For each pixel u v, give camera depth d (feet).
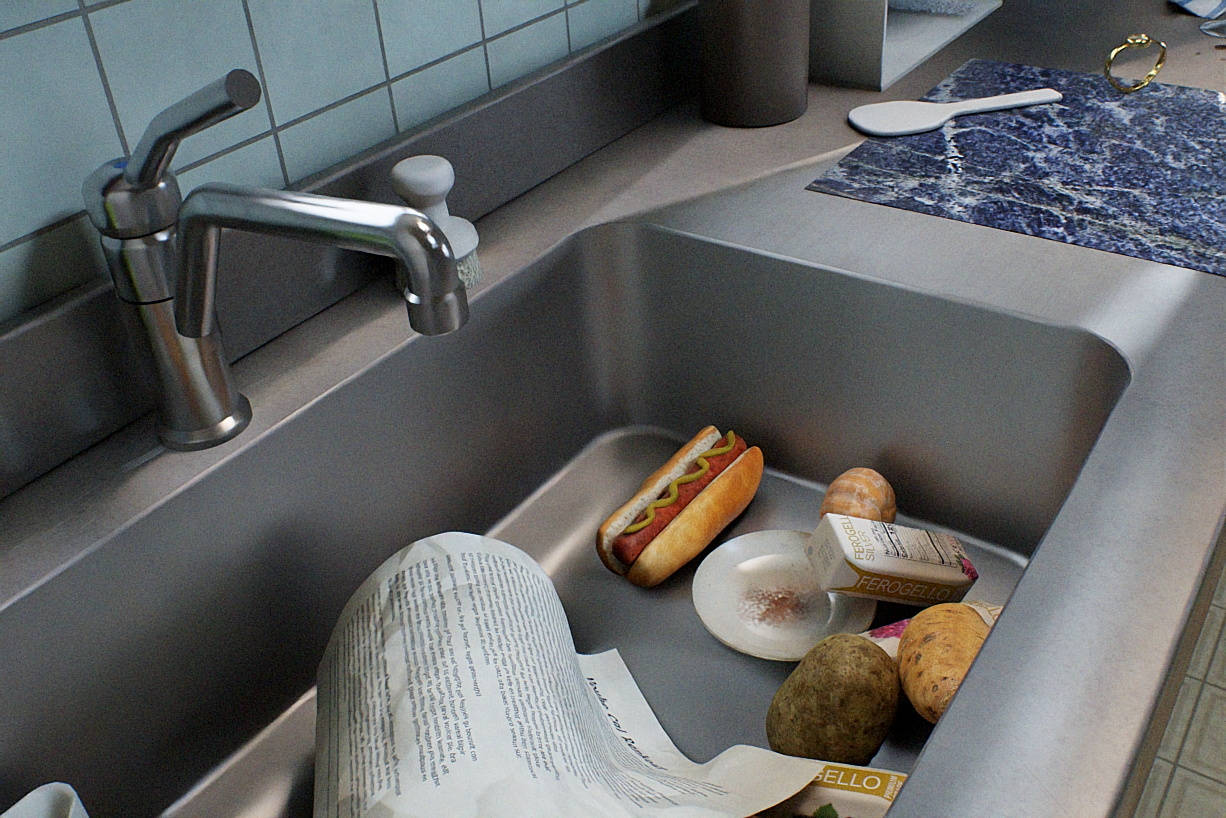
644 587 2.489
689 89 3.406
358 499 2.294
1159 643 1.483
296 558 2.190
